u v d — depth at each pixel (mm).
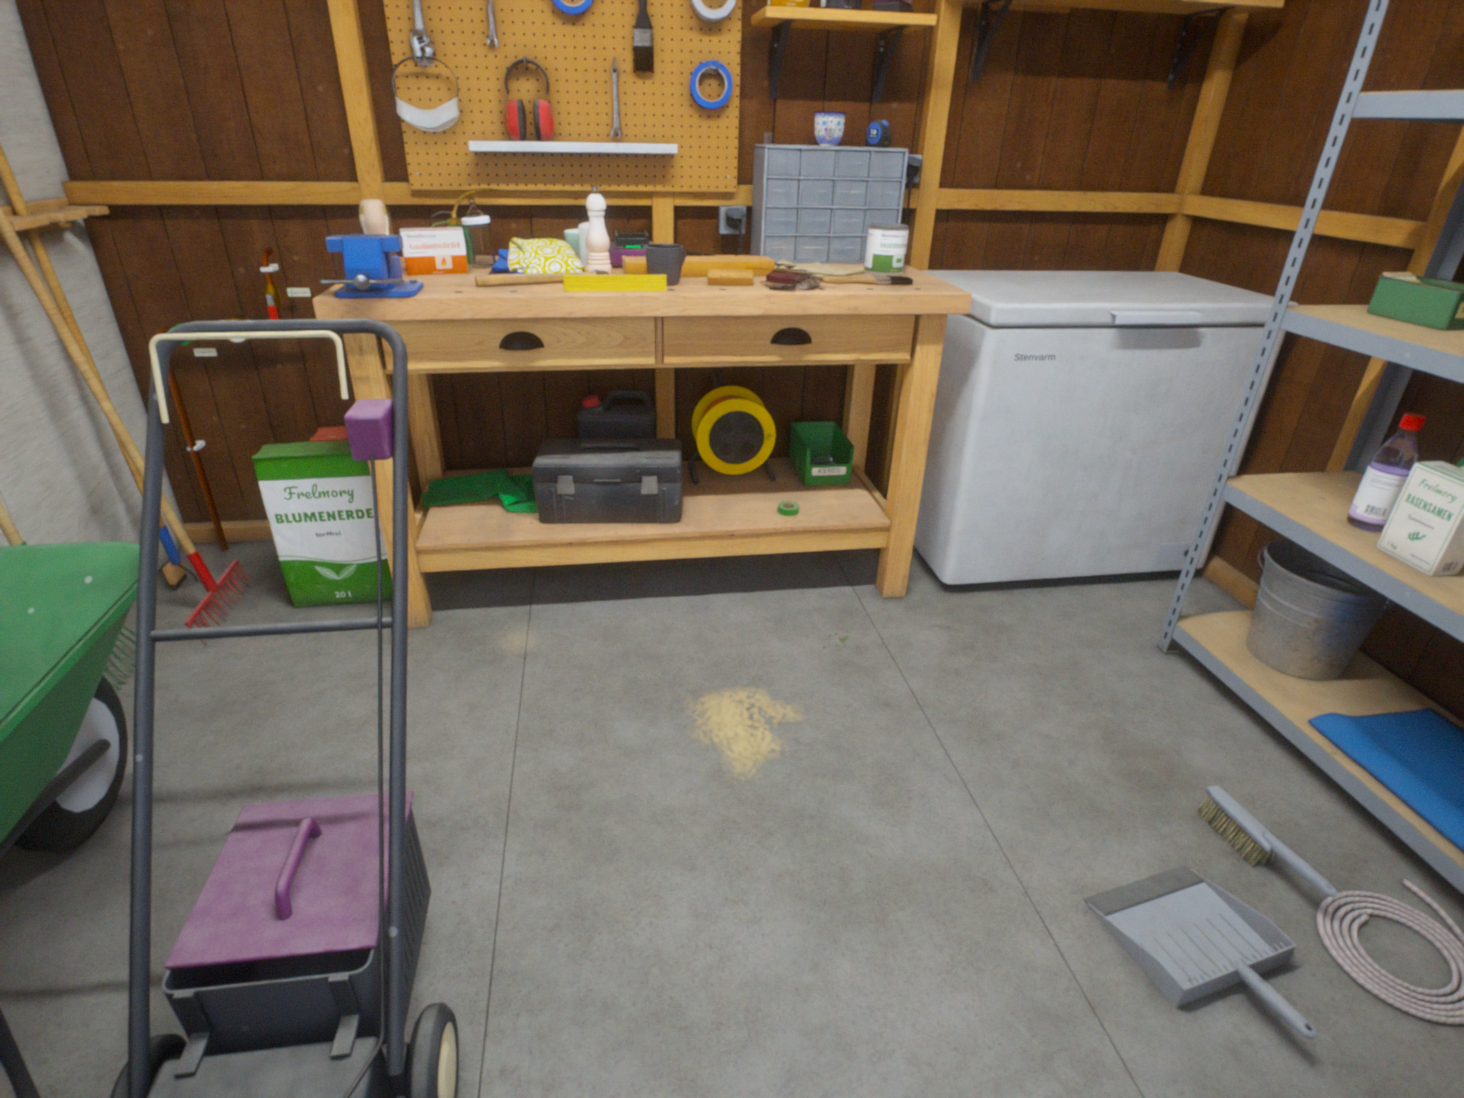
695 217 2344
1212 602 2346
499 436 2571
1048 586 2412
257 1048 1014
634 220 2323
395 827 1019
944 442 2268
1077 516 2279
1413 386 1851
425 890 1279
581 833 1533
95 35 1929
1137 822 1581
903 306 1877
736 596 2326
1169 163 2472
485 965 1284
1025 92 2312
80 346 1966
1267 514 1750
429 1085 981
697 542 2174
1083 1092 1126
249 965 1173
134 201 2068
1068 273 2405
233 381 2366
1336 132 1529
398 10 1939
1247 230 2305
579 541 2110
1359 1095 1122
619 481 2104
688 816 1578
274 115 2066
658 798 1619
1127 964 1305
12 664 1250
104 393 1869
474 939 1325
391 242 1627
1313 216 1591
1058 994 1257
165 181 2081
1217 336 2072
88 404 2096
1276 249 2209
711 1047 1175
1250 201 2270
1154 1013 1231
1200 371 2114
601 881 1436
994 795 1642
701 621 2204
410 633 2121
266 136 2085
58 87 1967
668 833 1538
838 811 1597
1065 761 1735
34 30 1905
